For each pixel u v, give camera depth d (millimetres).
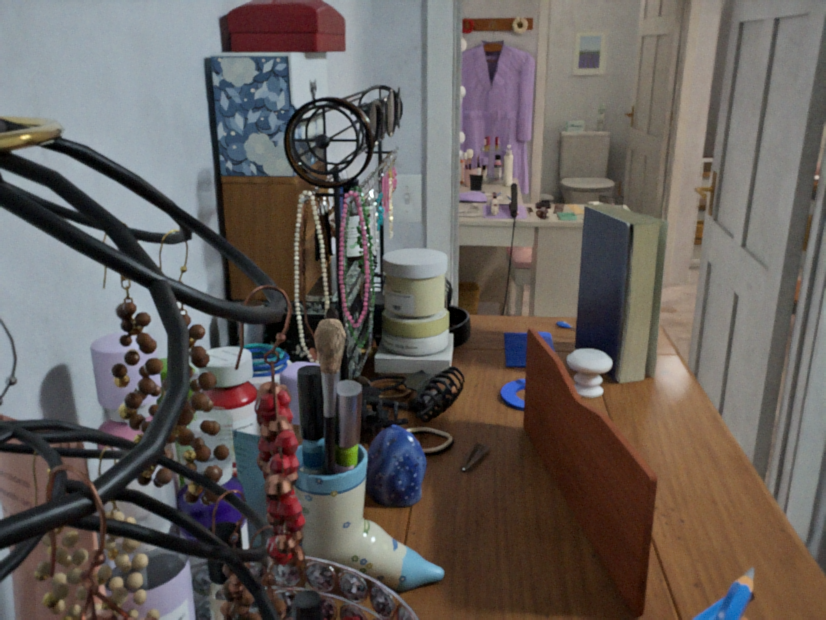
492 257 4389
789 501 1989
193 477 227
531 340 708
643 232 799
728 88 2528
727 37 6287
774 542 580
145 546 379
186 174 660
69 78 474
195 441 227
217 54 690
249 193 728
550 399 658
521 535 588
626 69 6432
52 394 462
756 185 2224
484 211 3621
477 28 4717
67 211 219
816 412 1900
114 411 454
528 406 729
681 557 563
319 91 804
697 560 560
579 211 3611
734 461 692
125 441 215
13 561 142
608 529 539
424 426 758
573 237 3443
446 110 1750
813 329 1854
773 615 507
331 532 494
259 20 726
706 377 2700
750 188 2248
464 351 945
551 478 665
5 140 121
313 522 493
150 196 173
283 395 166
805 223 1892
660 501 631
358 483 491
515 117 4818
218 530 424
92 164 161
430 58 1718
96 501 90
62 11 465
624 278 816
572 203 6221
